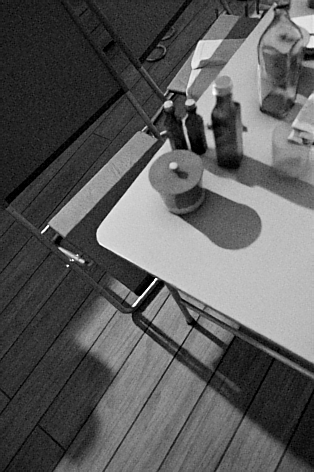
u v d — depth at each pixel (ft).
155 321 4.634
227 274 2.291
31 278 5.353
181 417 4.044
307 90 2.882
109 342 4.633
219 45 4.705
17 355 4.819
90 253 3.610
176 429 3.998
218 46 4.699
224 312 2.181
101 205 3.871
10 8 3.325
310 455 3.632
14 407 4.497
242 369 4.144
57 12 3.545
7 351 4.878
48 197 6.049
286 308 2.114
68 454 4.111
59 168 6.319
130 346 4.550
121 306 4.602
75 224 3.824
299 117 2.660
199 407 4.053
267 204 2.469
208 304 2.228
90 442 4.122
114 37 4.013
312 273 2.179
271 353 3.372
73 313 4.936
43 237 3.887
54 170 6.322
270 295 2.170
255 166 2.640
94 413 4.261
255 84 3.038
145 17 4.243
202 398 4.090
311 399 3.859
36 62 3.530
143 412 4.152
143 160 4.048
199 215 2.544
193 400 4.100
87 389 4.411
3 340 4.968
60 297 5.097
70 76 3.728
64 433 4.227
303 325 2.050
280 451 3.700
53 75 3.637
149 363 4.400
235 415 3.940
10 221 5.977
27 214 5.970
